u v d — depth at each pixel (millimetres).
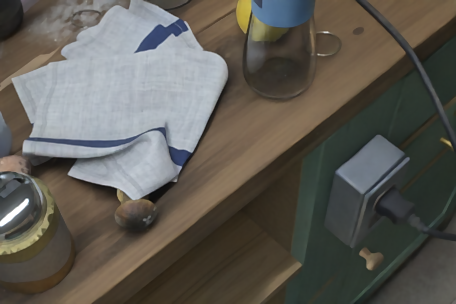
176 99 557
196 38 616
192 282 793
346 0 648
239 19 589
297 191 695
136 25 600
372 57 602
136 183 489
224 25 628
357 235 712
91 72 563
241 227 838
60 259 456
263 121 558
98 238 494
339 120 587
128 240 491
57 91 559
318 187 661
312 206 690
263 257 813
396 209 671
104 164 520
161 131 519
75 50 586
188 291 787
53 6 647
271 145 544
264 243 824
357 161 668
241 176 526
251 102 571
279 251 817
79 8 645
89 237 493
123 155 522
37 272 443
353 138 645
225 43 613
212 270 803
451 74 755
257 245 822
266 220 810
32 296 466
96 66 564
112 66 562
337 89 579
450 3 646
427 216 1274
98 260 483
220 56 604
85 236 493
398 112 698
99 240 493
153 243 491
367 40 615
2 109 569
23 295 466
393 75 615
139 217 476
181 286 790
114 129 546
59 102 550
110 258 484
